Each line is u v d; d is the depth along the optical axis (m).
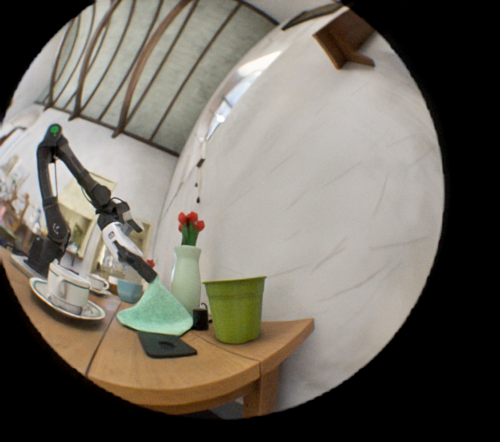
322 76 0.257
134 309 0.149
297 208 0.282
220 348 0.089
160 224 2.576
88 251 1.457
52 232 0.108
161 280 1.139
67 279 0.061
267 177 0.416
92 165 2.375
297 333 0.085
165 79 3.663
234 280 0.154
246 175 0.528
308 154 0.294
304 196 0.275
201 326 0.169
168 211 2.089
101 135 3.001
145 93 3.671
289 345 0.068
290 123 0.385
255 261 0.330
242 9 0.965
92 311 0.078
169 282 0.891
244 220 0.441
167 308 0.189
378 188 0.113
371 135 0.127
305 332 0.088
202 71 3.650
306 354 0.070
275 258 0.281
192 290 0.306
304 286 0.185
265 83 0.670
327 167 0.235
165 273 1.077
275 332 0.114
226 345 0.097
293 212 0.289
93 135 2.774
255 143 0.549
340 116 0.207
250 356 0.061
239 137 0.718
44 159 0.112
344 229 0.164
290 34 0.540
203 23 1.729
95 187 0.271
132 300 0.305
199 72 3.676
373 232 0.106
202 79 3.917
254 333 0.111
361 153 0.155
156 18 1.207
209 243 0.585
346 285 0.112
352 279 0.108
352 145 0.177
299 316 0.152
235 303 0.139
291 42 0.496
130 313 0.141
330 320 0.094
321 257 0.185
